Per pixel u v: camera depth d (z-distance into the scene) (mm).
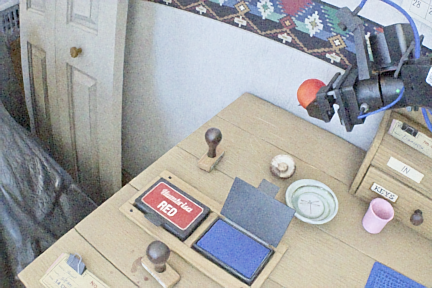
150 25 899
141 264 458
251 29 716
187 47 862
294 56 688
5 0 1047
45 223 578
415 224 486
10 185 520
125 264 455
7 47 820
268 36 699
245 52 761
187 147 649
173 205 521
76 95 936
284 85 745
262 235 489
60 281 414
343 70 632
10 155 519
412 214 492
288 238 512
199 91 924
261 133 699
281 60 713
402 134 512
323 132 721
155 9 854
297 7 618
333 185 604
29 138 586
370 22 540
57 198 611
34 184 558
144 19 900
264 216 485
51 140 1199
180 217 505
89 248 466
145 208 512
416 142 500
